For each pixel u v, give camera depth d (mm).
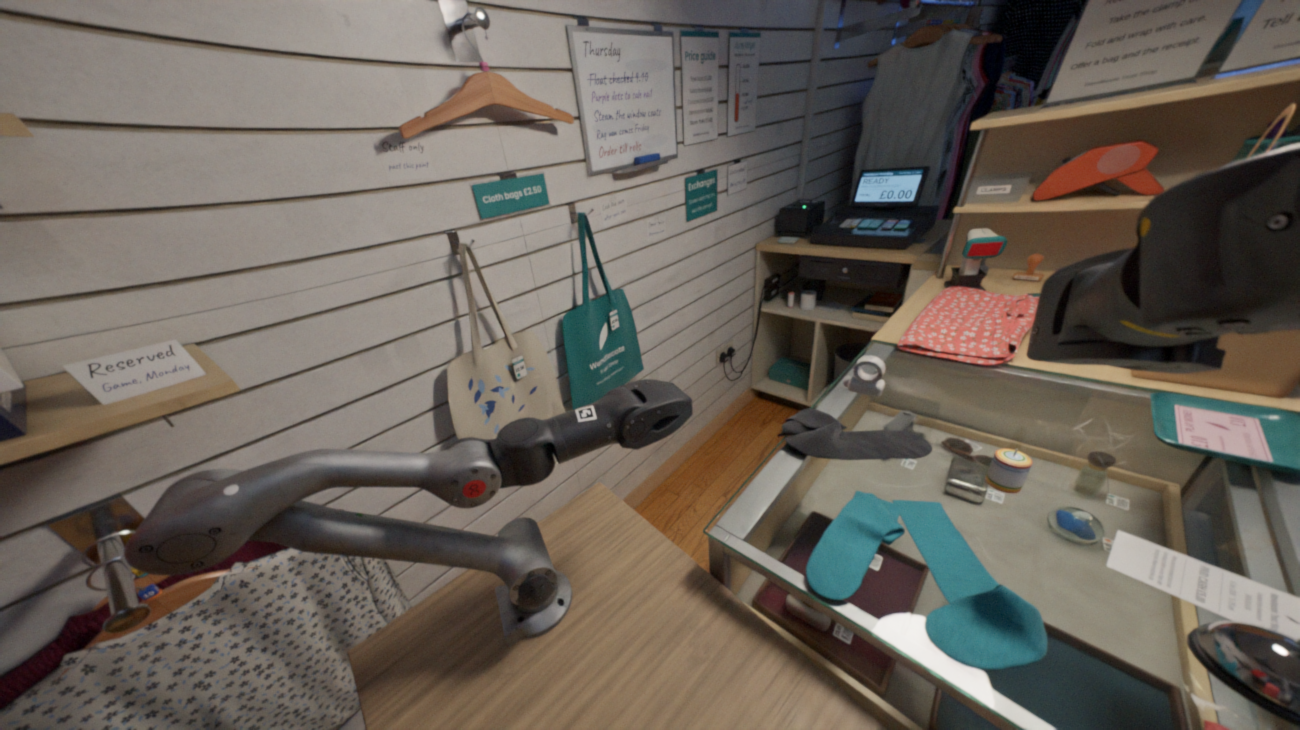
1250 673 512
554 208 1273
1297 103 1184
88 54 696
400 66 935
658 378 1860
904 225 1887
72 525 791
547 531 853
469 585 773
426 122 924
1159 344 333
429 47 953
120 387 650
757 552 678
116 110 716
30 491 757
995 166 1468
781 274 2403
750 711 585
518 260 1214
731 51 1653
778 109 2004
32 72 675
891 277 1848
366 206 932
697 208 1743
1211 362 345
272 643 904
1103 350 366
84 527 799
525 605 635
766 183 2100
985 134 1338
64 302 725
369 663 687
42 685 737
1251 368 896
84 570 827
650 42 1358
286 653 927
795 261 2524
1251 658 514
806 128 2212
